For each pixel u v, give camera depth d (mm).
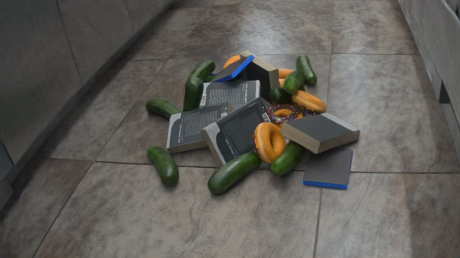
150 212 858
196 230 801
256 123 959
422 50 1034
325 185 847
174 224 821
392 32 1448
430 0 544
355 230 742
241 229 788
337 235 740
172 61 1476
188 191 898
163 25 1829
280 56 1384
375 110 1050
